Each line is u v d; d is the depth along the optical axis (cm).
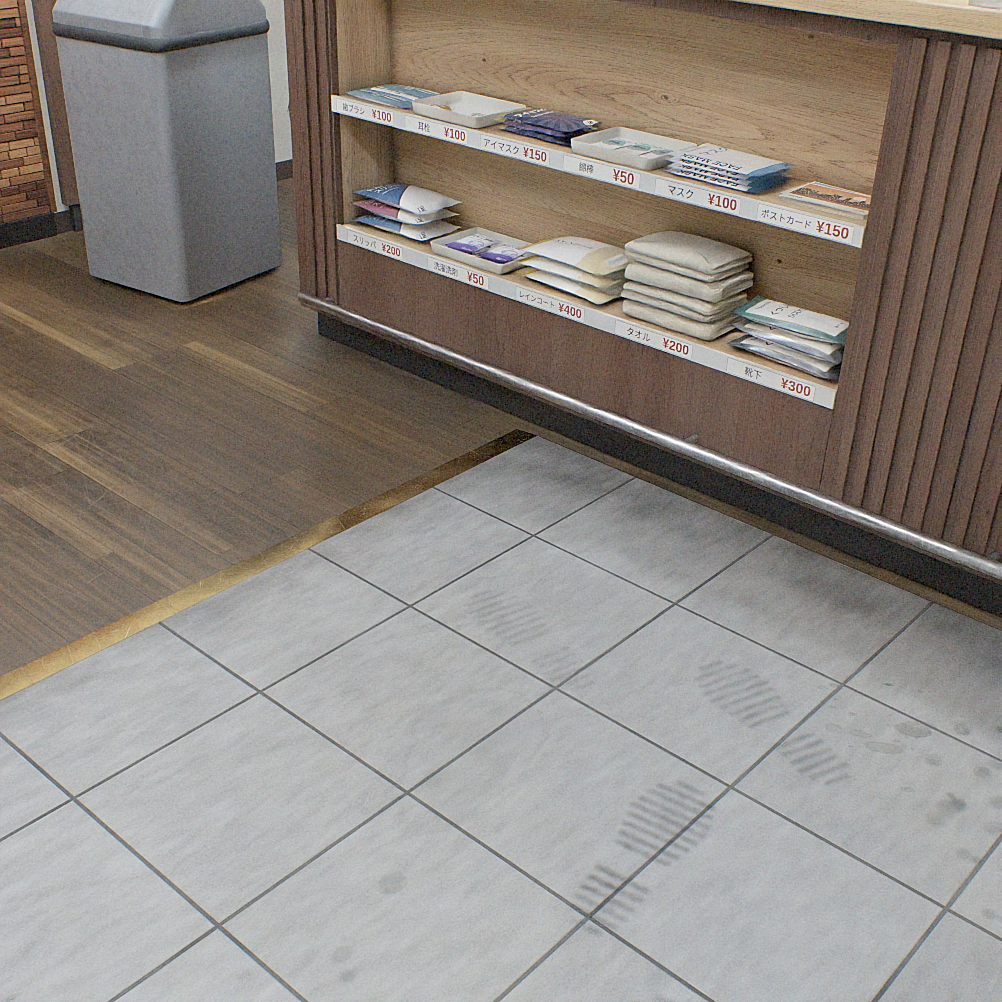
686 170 210.8
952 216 178.9
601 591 204.7
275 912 145.3
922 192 180.8
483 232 264.4
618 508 228.2
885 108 198.0
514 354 249.0
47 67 332.1
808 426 208.7
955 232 179.4
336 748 170.0
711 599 203.5
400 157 274.9
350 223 272.8
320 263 278.5
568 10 231.5
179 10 279.4
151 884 148.5
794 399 208.7
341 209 270.3
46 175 344.5
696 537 220.1
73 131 303.4
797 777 167.5
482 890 149.0
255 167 313.9
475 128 237.6
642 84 226.5
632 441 241.6
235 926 143.4
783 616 199.9
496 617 197.6
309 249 279.3
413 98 253.0
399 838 156.0
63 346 286.1
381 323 265.6
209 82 293.0
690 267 215.8
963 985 139.0
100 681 181.2
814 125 207.1
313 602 199.8
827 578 209.8
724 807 162.2
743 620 198.6
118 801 160.3
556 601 201.8
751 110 213.8
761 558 214.7
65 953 139.5
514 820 159.2
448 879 150.4
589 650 190.7
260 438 249.3
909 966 141.0
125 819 157.5
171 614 195.8
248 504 226.7
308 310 309.2
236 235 315.4
